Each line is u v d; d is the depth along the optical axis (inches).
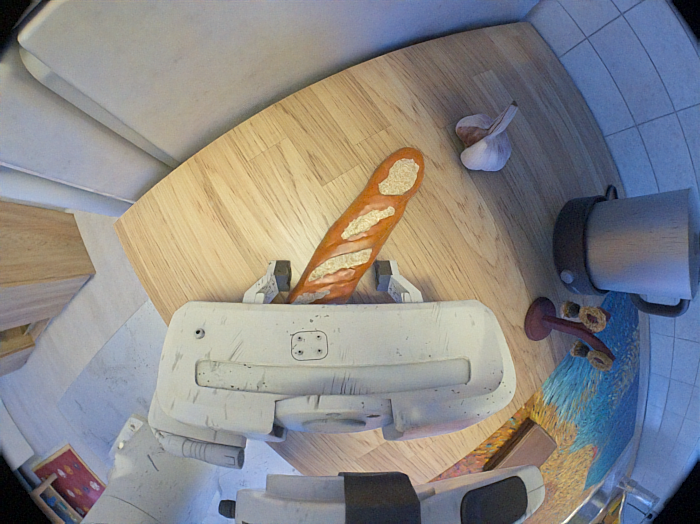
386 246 8.37
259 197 7.74
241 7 3.75
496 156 7.51
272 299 7.06
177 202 7.29
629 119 8.53
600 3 5.49
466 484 2.62
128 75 3.39
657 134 7.21
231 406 3.85
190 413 3.63
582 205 8.26
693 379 7.53
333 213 8.11
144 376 10.04
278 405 3.93
